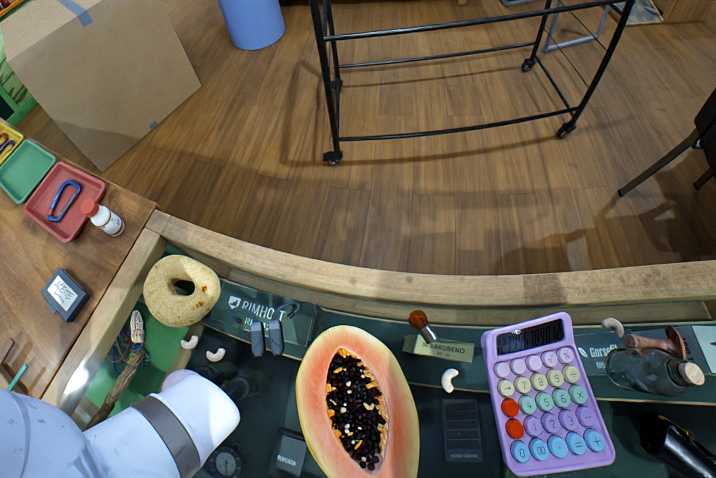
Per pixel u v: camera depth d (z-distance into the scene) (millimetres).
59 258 379
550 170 862
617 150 739
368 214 1062
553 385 96
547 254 610
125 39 1632
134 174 1542
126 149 1707
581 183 739
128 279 346
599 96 986
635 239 454
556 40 1411
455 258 772
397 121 1423
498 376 128
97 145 1559
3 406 52
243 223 1177
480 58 1562
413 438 97
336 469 91
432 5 2150
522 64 1350
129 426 97
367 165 1268
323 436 117
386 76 1713
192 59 2417
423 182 1097
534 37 1512
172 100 1932
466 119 1275
